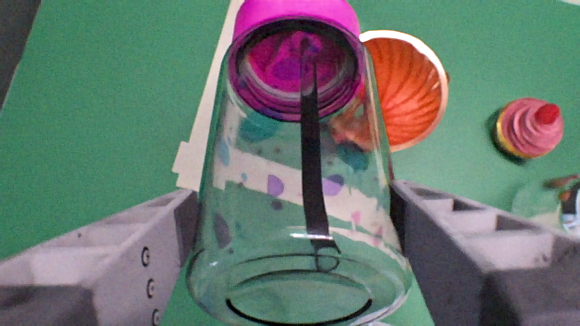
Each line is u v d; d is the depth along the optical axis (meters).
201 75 0.501
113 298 0.077
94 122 0.498
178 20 0.511
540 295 0.060
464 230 0.098
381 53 0.426
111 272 0.077
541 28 0.495
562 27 0.494
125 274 0.083
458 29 0.498
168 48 0.507
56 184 0.490
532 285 0.062
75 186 0.489
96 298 0.071
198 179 0.485
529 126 0.423
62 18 0.517
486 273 0.068
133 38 0.510
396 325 0.458
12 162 0.495
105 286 0.074
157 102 0.499
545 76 0.487
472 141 0.481
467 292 0.075
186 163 0.488
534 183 0.442
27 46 0.514
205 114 0.495
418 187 0.127
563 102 0.483
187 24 0.510
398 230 0.125
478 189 0.473
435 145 0.481
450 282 0.084
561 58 0.489
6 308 0.062
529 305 0.058
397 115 0.451
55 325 0.060
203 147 0.490
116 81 0.504
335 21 0.185
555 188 0.386
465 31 0.497
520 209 0.441
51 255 0.084
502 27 0.497
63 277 0.086
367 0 0.506
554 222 0.382
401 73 0.437
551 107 0.403
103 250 0.085
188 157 0.489
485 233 0.084
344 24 0.188
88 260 0.085
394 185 0.133
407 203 0.114
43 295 0.066
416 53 0.413
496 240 0.082
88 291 0.069
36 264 0.085
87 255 0.084
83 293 0.068
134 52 0.508
